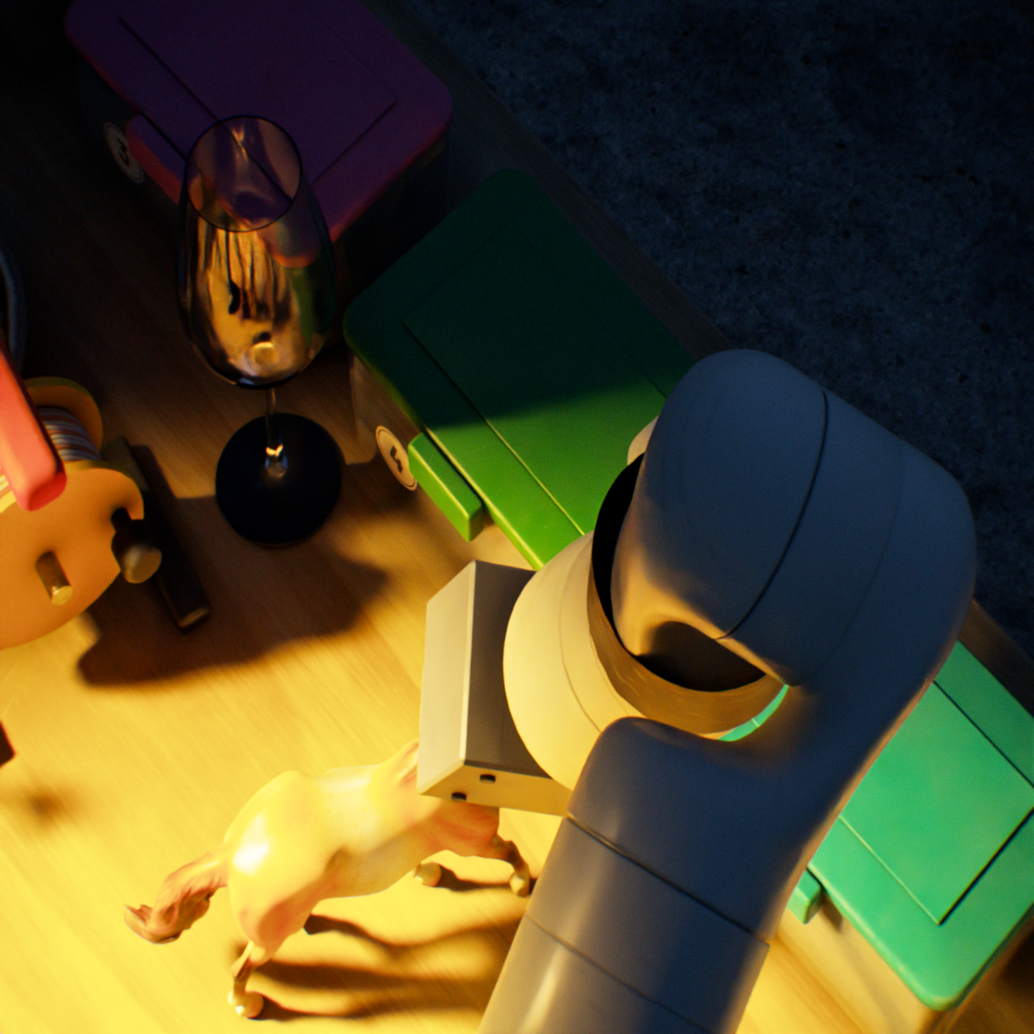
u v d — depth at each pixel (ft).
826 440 2.428
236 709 4.430
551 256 4.471
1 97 4.978
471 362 4.370
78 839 4.324
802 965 4.248
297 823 3.882
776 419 2.409
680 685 2.672
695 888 2.391
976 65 8.141
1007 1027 4.207
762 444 2.397
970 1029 4.205
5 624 4.317
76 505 4.210
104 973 4.224
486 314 4.411
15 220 4.856
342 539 4.575
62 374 4.713
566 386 4.352
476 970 4.236
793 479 2.401
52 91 4.985
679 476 2.415
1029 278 7.799
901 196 7.922
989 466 7.517
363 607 4.518
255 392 4.702
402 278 4.447
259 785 4.371
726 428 2.400
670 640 2.637
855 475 2.426
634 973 2.386
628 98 8.066
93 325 4.759
